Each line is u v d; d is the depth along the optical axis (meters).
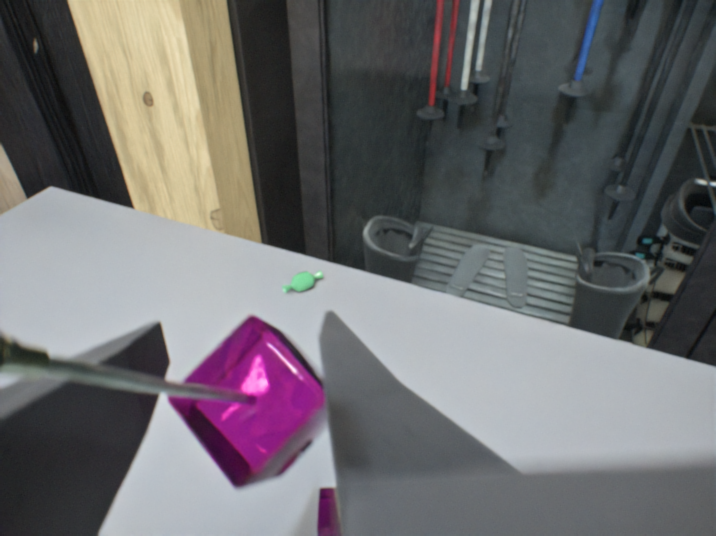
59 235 0.524
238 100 0.722
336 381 0.067
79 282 0.467
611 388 0.378
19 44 0.701
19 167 0.843
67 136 0.805
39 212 0.558
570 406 0.365
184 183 0.733
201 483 0.317
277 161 0.853
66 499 0.074
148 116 0.683
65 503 0.074
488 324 0.429
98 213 0.558
